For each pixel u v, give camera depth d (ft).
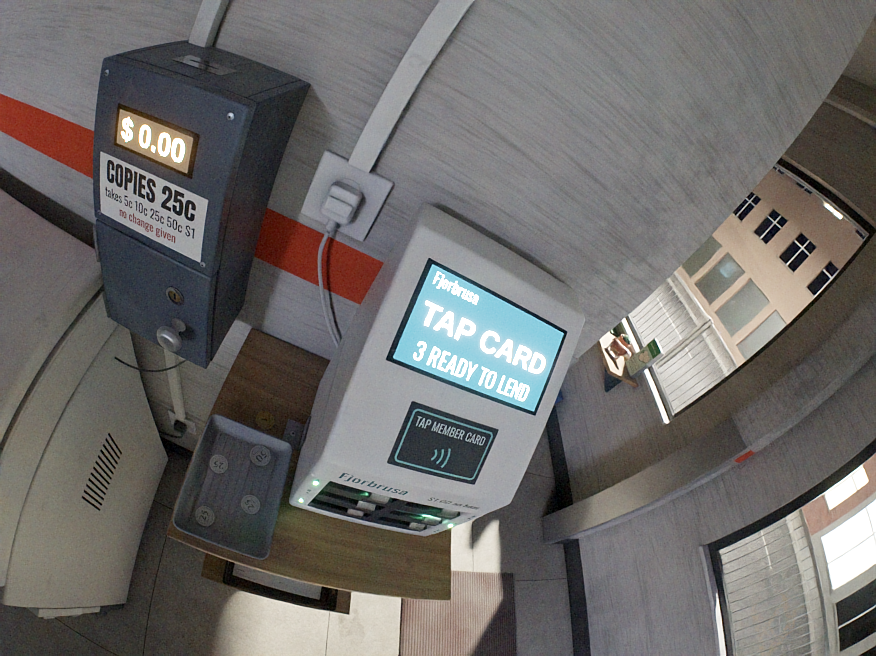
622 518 4.301
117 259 0.864
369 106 0.998
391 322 0.915
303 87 0.877
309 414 1.562
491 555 4.468
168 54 0.593
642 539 4.018
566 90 0.946
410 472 0.954
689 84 0.862
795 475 2.488
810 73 0.658
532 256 1.392
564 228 1.300
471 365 1.000
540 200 1.225
